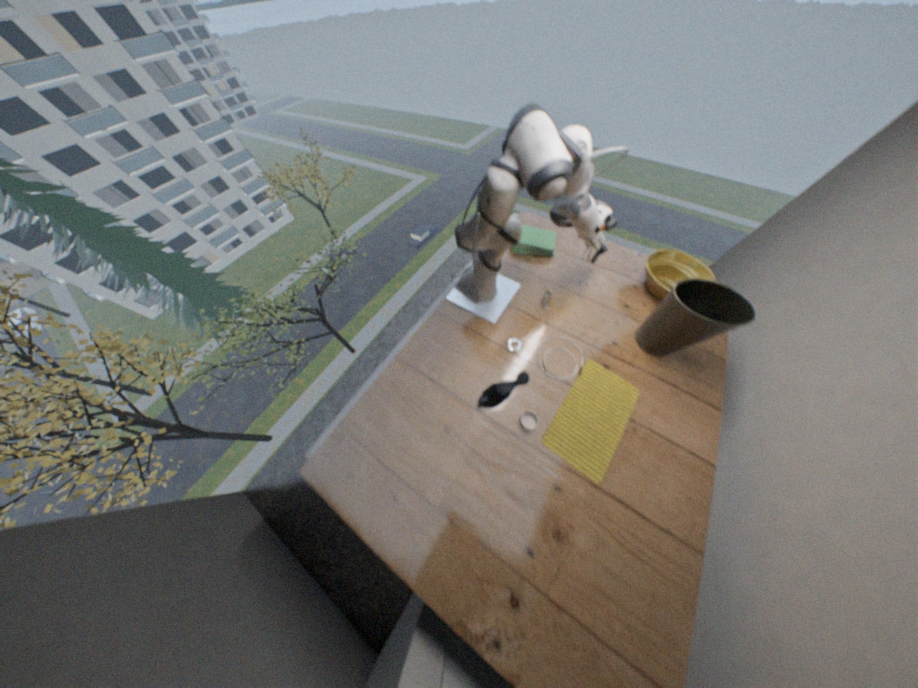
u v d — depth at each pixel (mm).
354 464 777
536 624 564
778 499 591
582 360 924
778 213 1113
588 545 640
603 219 787
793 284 860
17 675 487
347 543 1348
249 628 868
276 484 1519
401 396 891
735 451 766
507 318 1046
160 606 755
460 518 690
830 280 736
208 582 916
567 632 553
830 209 853
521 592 597
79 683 531
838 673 380
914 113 717
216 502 1285
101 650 596
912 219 601
